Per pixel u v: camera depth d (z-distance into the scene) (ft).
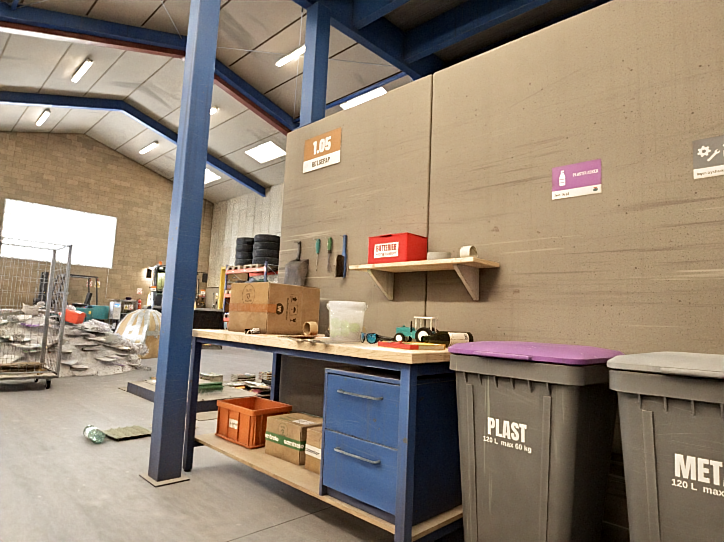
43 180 58.159
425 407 5.982
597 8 6.681
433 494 6.031
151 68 43.956
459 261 6.954
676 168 5.781
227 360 31.510
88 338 22.687
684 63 5.832
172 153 61.034
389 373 6.444
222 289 70.275
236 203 69.622
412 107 9.006
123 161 65.150
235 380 21.448
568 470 4.507
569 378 4.479
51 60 38.953
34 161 57.540
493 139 7.672
